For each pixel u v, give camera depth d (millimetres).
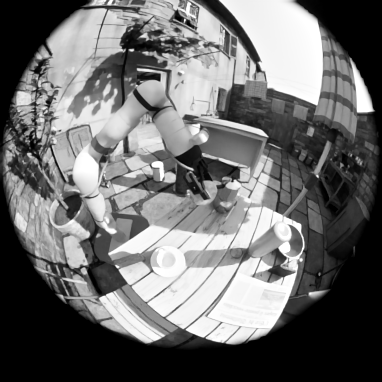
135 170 1870
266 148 3778
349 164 762
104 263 528
